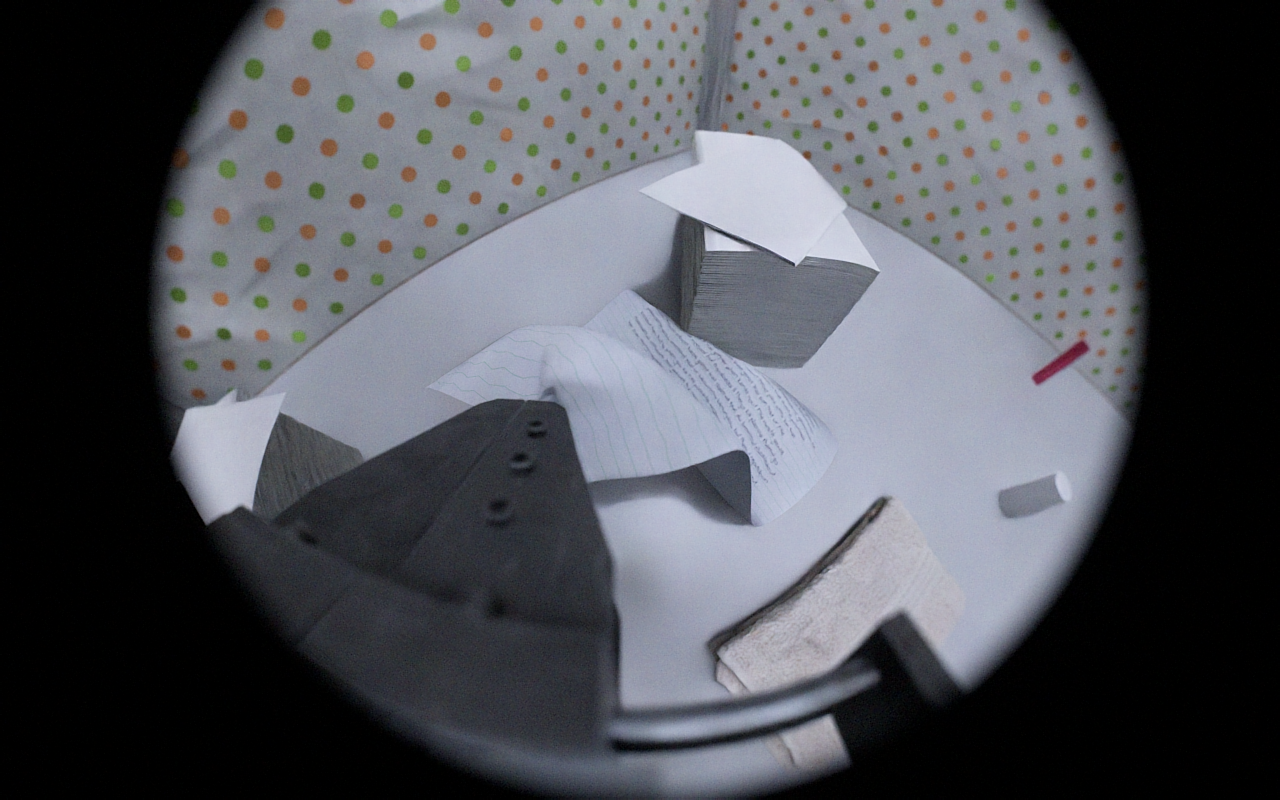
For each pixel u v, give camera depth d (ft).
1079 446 0.448
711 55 1.442
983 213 0.937
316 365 0.705
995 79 0.577
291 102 0.370
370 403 0.652
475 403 0.368
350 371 0.711
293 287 0.613
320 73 0.392
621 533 0.519
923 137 0.999
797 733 0.177
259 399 0.238
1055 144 0.495
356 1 0.340
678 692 0.292
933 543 0.426
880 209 1.396
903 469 0.572
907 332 0.887
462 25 0.612
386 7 0.412
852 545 0.425
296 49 0.299
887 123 1.100
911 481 0.547
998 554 0.344
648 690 0.296
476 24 0.640
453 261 1.079
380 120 0.618
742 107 1.642
